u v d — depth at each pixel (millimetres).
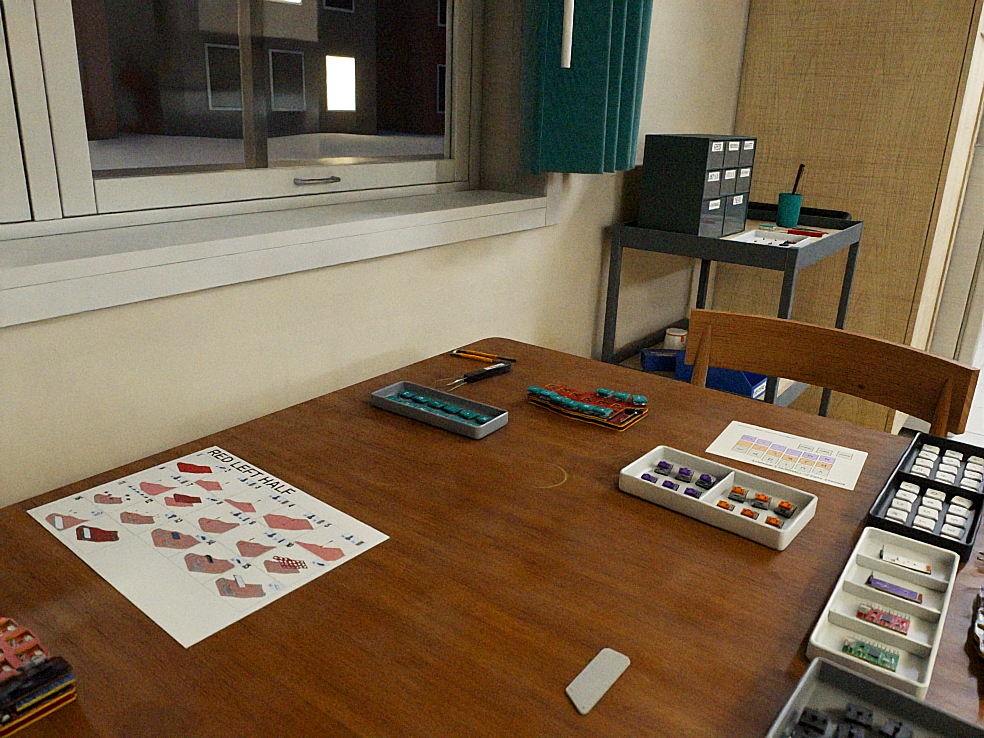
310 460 759
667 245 1672
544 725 441
